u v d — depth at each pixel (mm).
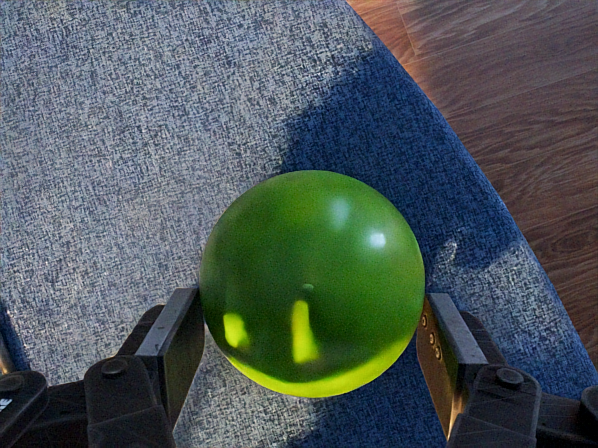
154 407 81
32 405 90
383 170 175
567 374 169
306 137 176
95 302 171
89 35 179
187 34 179
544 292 171
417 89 178
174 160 175
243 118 176
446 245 173
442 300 131
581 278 1025
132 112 177
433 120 176
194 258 172
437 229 173
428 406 168
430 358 127
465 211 173
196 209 174
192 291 135
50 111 177
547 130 1050
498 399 90
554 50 1064
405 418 168
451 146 175
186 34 179
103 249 173
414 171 175
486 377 97
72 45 179
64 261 172
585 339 1015
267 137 176
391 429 168
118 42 179
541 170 1043
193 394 169
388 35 1068
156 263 172
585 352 171
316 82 177
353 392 169
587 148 1047
